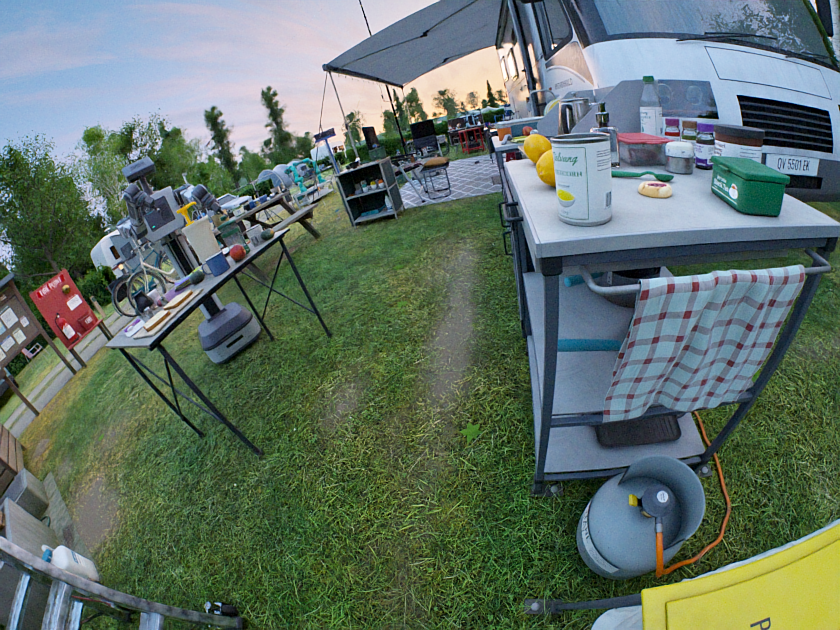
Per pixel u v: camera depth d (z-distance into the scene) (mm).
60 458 1300
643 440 649
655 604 113
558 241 315
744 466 505
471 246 2278
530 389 1077
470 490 822
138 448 1285
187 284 1135
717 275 235
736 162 255
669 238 272
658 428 654
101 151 11492
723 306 247
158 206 1334
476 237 2419
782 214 222
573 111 752
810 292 228
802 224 190
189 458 1142
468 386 1180
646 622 105
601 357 608
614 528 421
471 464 897
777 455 463
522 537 655
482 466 878
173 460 1163
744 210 246
